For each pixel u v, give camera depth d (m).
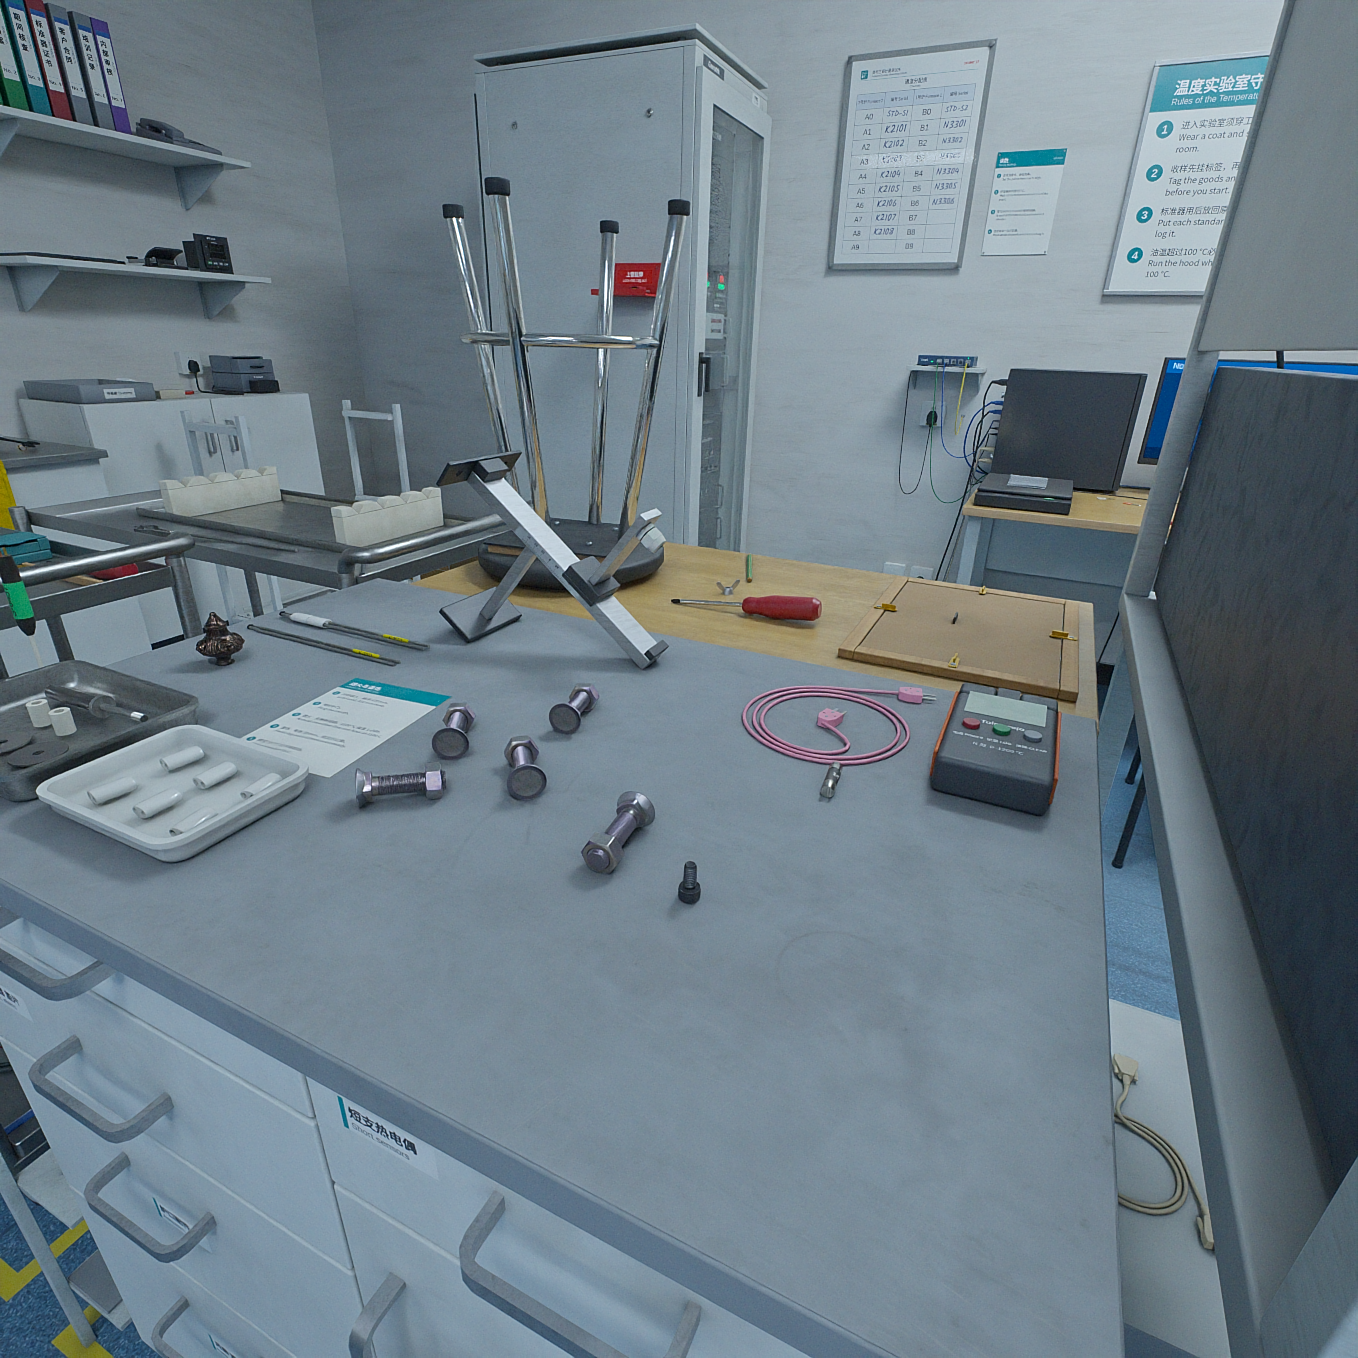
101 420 2.600
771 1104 0.323
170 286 3.075
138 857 0.461
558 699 0.677
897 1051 0.349
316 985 0.375
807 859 0.477
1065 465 2.539
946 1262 0.269
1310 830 0.375
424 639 0.801
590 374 2.698
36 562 1.118
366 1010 0.362
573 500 2.917
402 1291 0.483
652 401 1.029
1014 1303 0.258
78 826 0.487
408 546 1.104
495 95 2.487
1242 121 2.227
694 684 0.715
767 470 3.233
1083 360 2.615
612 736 0.617
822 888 0.452
